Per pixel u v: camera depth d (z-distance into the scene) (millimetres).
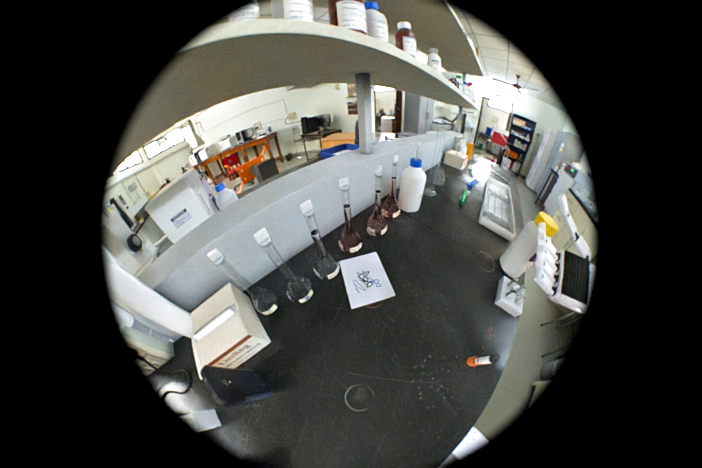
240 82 153
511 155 2645
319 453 84
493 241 348
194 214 285
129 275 77
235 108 2819
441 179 630
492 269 288
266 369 190
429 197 523
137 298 89
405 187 417
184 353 170
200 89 100
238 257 264
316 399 159
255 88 222
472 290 264
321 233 408
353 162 382
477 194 533
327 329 250
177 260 180
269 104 2963
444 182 608
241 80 146
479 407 99
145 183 1624
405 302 274
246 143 2873
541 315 630
